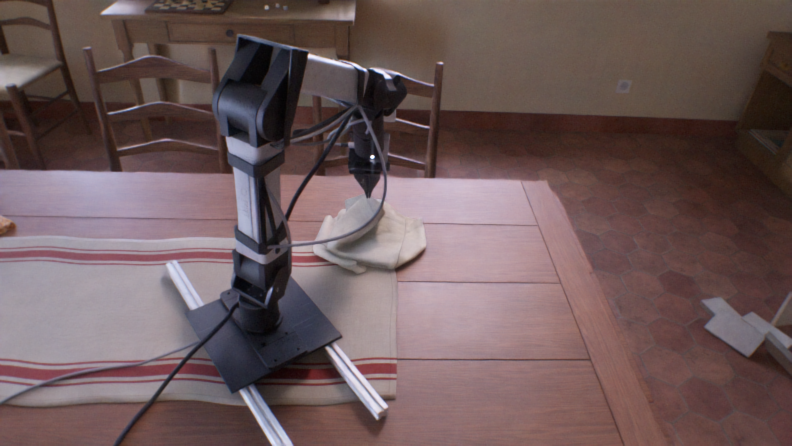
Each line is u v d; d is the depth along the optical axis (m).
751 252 2.409
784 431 1.672
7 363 0.849
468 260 1.109
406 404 0.828
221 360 0.844
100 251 1.077
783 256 2.396
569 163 2.981
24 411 0.784
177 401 0.813
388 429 0.793
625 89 3.151
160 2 2.529
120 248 1.087
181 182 1.292
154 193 1.251
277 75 0.675
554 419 0.817
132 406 0.802
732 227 2.560
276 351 0.851
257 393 0.806
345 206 1.242
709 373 1.849
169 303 0.973
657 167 2.992
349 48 2.904
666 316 2.063
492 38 2.951
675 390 1.786
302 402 0.821
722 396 1.773
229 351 0.859
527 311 0.999
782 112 3.113
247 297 0.851
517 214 1.247
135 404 0.805
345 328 0.945
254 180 0.718
